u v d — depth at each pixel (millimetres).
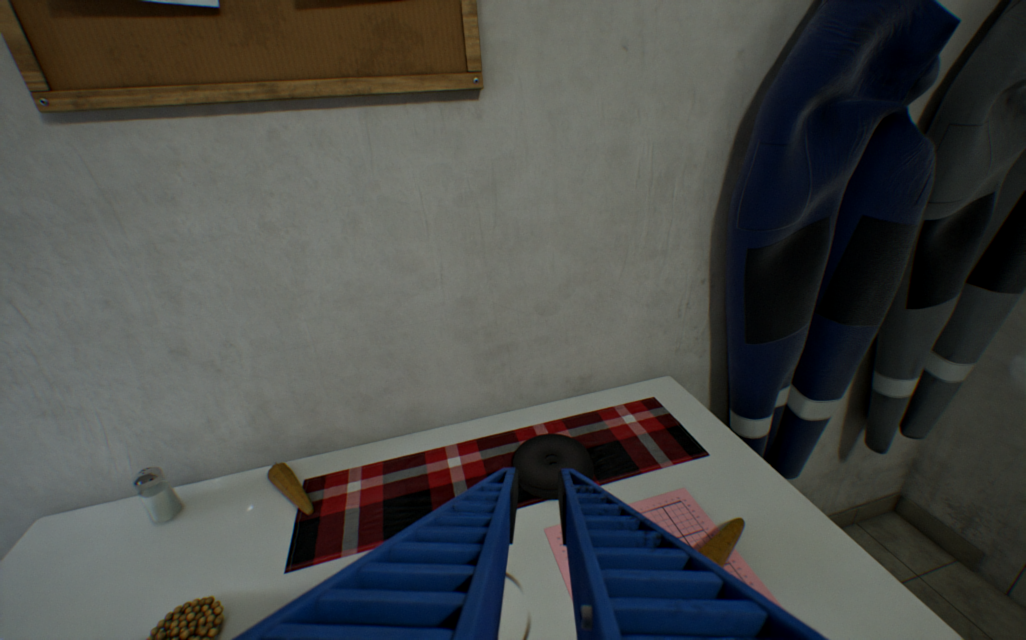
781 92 654
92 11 468
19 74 482
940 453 1281
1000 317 976
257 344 668
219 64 514
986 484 1185
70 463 662
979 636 1101
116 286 587
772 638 61
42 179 522
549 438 759
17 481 651
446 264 700
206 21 496
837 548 557
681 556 81
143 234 572
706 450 724
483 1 574
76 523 663
